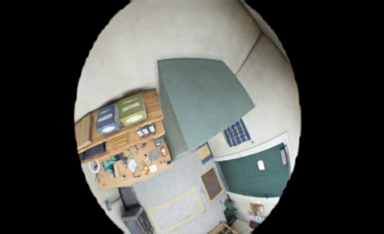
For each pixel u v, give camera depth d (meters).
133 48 0.337
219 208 1.738
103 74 0.313
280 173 0.565
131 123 0.493
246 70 0.912
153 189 1.652
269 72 0.609
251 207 1.054
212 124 0.377
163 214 1.421
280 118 0.598
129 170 1.050
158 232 1.116
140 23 0.247
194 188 1.902
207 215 1.604
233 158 1.569
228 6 0.271
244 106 0.516
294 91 0.334
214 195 1.899
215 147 2.128
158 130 0.868
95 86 0.313
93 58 0.188
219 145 1.949
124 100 0.455
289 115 0.461
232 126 1.344
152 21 0.272
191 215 1.550
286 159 0.489
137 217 0.880
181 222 1.409
